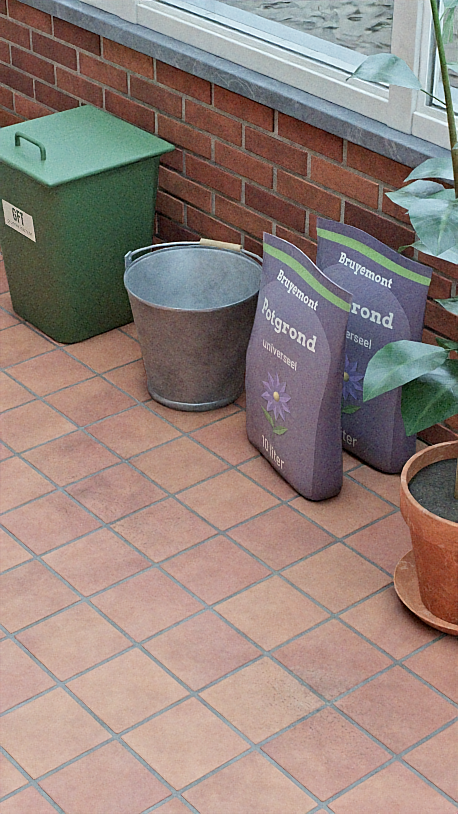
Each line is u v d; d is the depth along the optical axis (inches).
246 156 121.55
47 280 125.95
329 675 93.37
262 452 114.09
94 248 125.11
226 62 120.74
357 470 112.77
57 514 107.86
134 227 126.92
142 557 103.60
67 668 93.85
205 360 116.47
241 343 117.52
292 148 116.56
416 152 105.15
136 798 84.54
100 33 131.29
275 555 103.82
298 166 116.73
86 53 135.37
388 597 99.92
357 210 113.06
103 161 121.77
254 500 109.42
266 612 98.57
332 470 107.80
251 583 101.20
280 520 107.32
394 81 81.20
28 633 96.69
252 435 114.70
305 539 105.40
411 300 105.80
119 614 98.36
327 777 85.97
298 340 105.47
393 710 90.69
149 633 96.74
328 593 100.28
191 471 112.60
